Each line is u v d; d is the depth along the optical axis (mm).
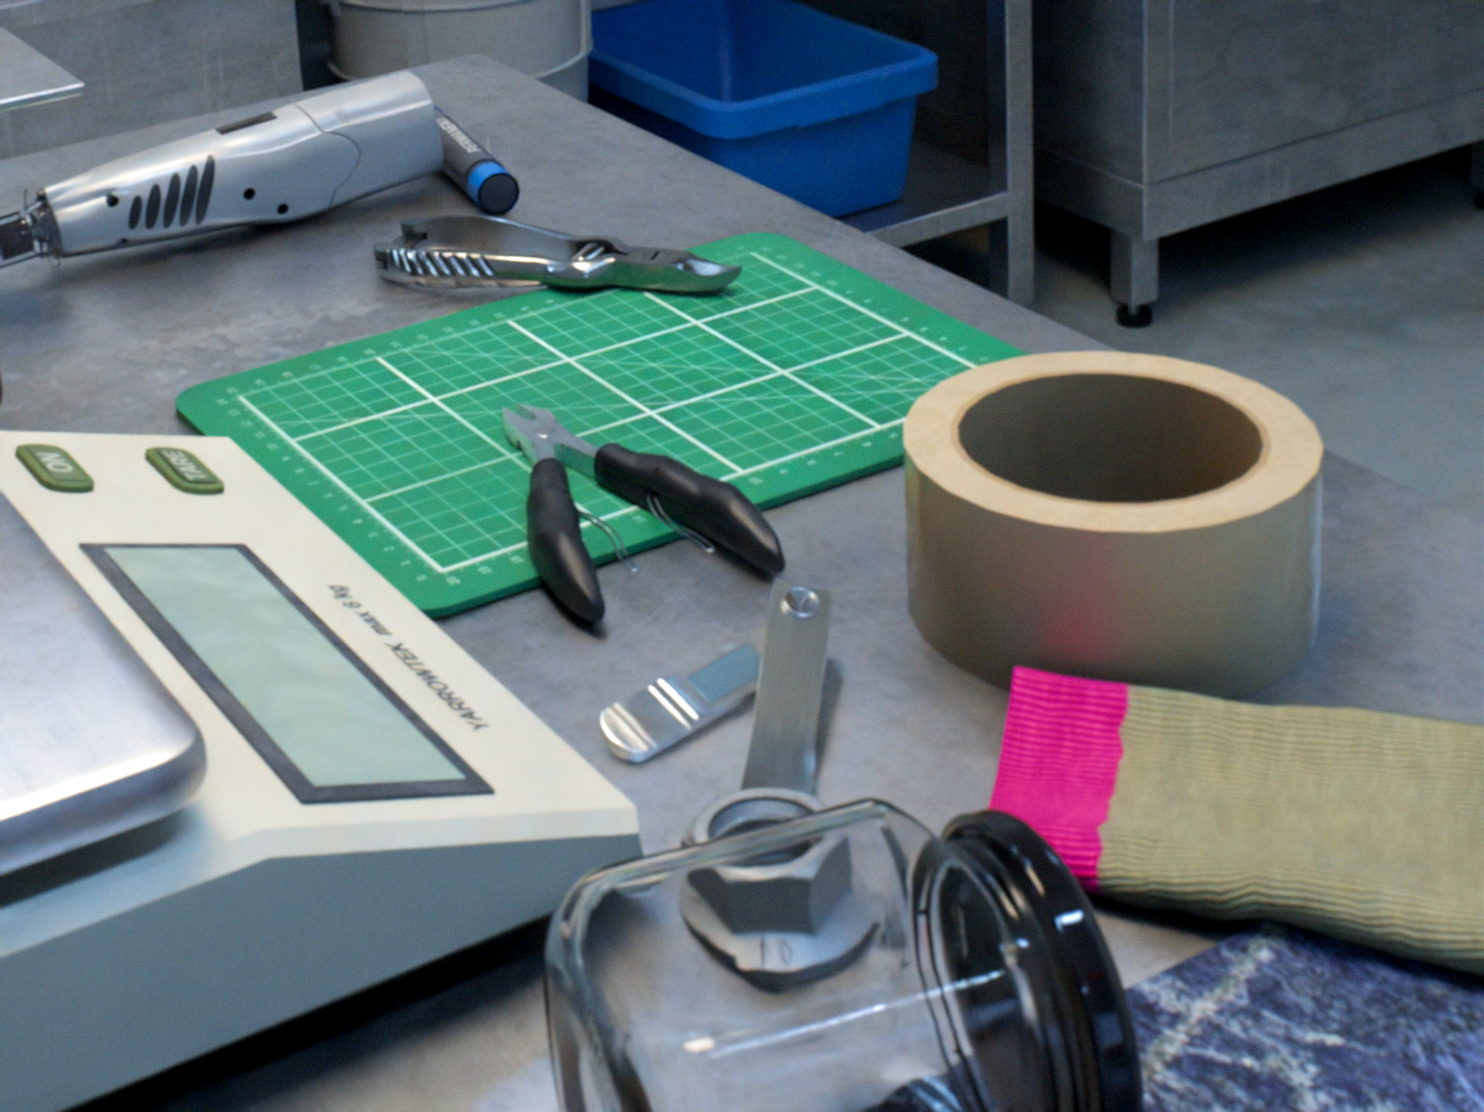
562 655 644
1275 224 3273
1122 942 519
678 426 761
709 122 2781
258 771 513
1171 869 522
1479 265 3097
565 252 894
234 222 948
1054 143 3014
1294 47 2955
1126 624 595
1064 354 686
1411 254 3145
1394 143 3074
